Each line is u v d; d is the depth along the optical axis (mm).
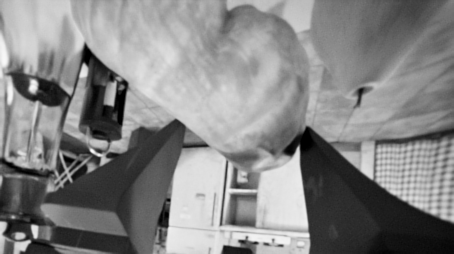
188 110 88
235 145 98
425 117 1743
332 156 101
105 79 255
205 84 81
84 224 89
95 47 88
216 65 77
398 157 1983
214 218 2510
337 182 93
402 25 156
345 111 1687
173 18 69
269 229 2330
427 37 1201
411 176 1917
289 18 225
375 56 159
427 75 1394
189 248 2588
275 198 2333
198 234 2562
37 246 101
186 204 2644
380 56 158
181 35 71
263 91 79
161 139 109
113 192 80
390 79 1381
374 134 1969
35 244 101
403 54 160
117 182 85
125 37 76
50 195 81
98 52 89
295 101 86
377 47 158
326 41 176
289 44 79
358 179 89
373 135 1987
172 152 120
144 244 116
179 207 2674
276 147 100
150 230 119
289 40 79
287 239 2341
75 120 2367
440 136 1935
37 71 185
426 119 1767
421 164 1915
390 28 156
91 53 265
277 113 86
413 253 66
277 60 77
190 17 70
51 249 100
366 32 160
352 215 84
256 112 83
